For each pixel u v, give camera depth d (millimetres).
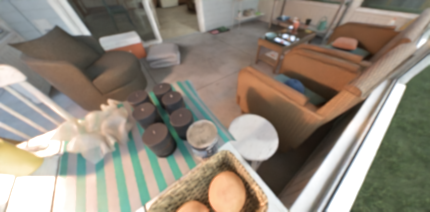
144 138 365
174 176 384
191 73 2087
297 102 739
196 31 3553
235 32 3469
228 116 1462
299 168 1072
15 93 592
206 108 608
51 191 361
